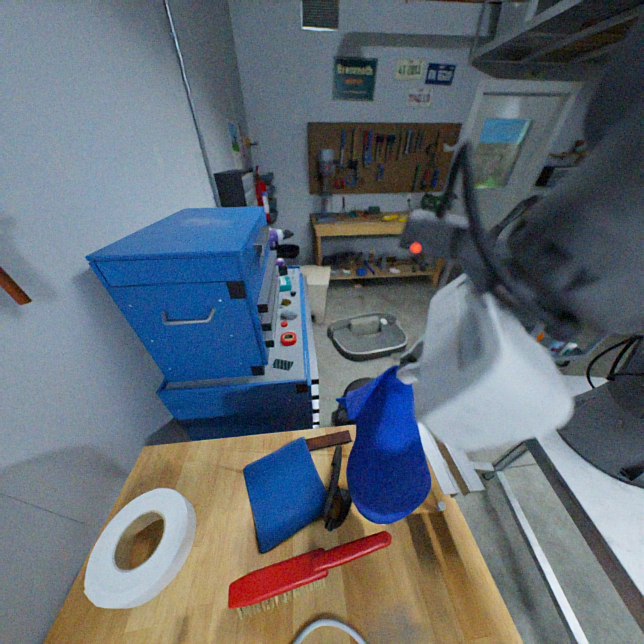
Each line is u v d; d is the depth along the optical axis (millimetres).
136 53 685
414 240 162
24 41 393
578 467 552
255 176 2317
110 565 376
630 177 101
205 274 486
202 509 477
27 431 361
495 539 1088
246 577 361
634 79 114
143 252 455
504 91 2402
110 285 480
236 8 1912
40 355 386
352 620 362
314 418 916
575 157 2790
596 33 1813
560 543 1076
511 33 1778
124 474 540
